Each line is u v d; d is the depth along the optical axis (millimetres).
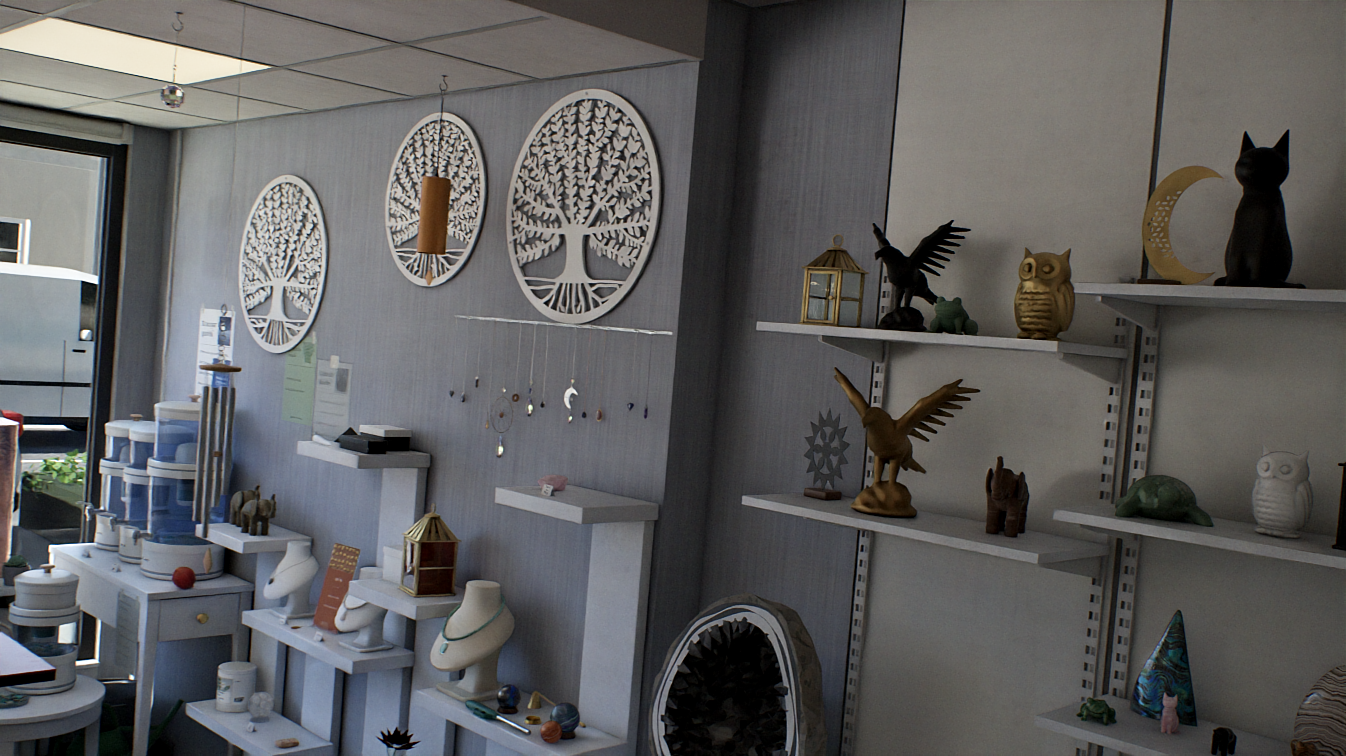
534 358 3332
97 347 4926
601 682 3045
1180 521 2104
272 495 4002
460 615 3219
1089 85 2414
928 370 2647
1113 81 2381
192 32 3101
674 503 3000
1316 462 2105
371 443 3512
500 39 2901
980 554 2546
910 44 2708
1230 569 2198
